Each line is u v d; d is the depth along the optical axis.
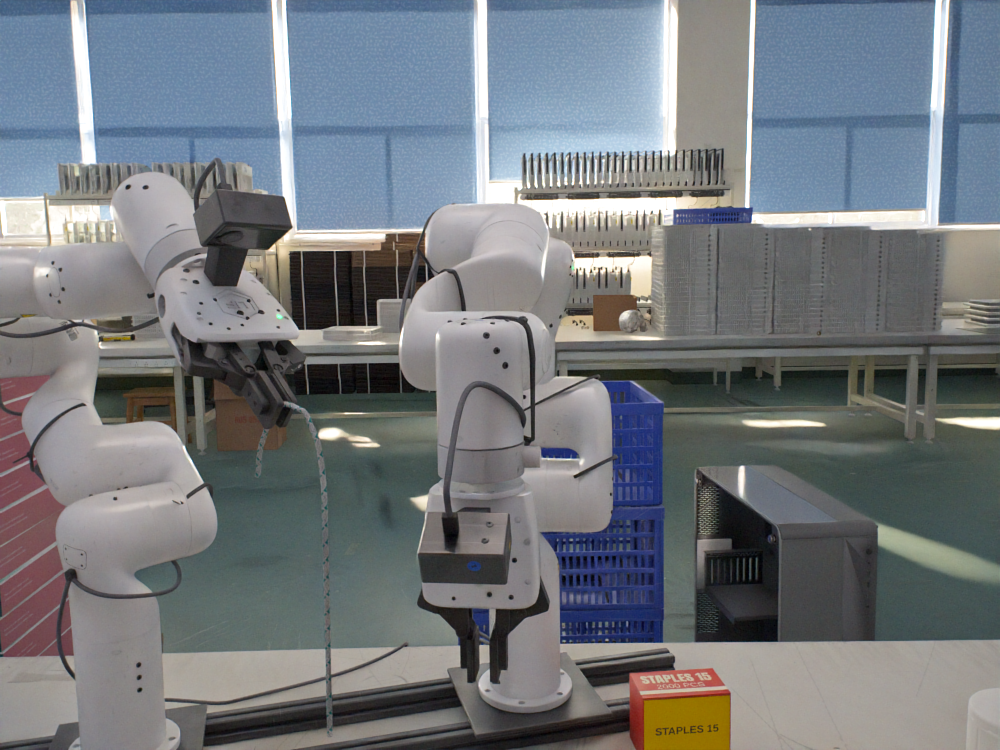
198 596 3.575
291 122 8.498
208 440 6.438
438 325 0.822
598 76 8.466
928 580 3.637
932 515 4.478
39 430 1.122
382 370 8.296
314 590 3.606
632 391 2.932
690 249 5.996
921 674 1.339
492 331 0.737
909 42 8.450
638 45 8.434
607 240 7.991
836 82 8.490
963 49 8.462
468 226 1.032
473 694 1.216
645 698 1.105
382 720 1.228
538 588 0.771
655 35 8.424
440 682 1.265
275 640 3.163
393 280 8.210
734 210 6.317
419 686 1.257
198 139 8.513
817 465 5.474
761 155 8.568
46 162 8.530
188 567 3.899
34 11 8.360
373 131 8.513
